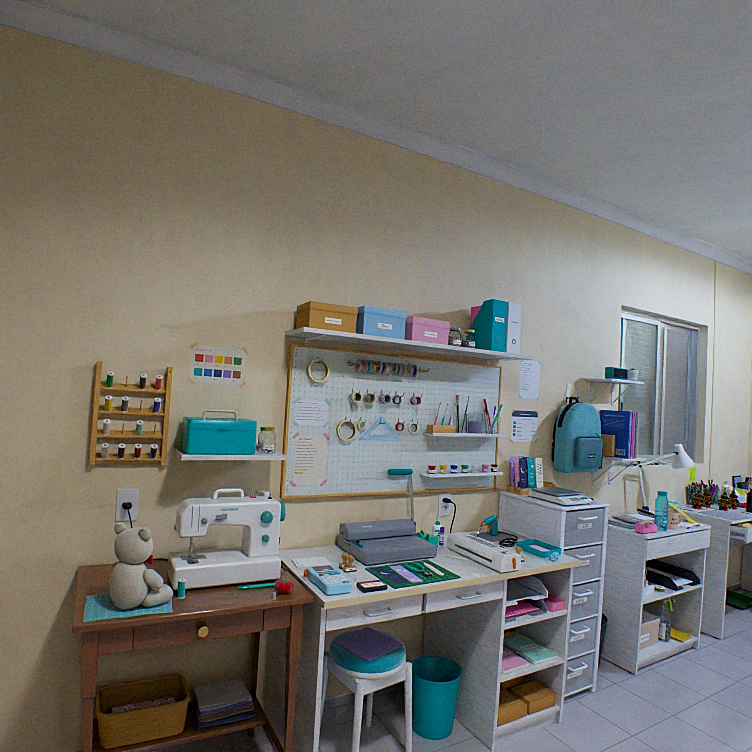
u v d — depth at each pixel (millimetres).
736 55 1679
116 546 1425
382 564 1994
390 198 2384
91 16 1694
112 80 1807
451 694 2037
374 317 2113
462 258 2589
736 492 3794
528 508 2495
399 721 2139
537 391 2839
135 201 1849
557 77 1910
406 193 2428
